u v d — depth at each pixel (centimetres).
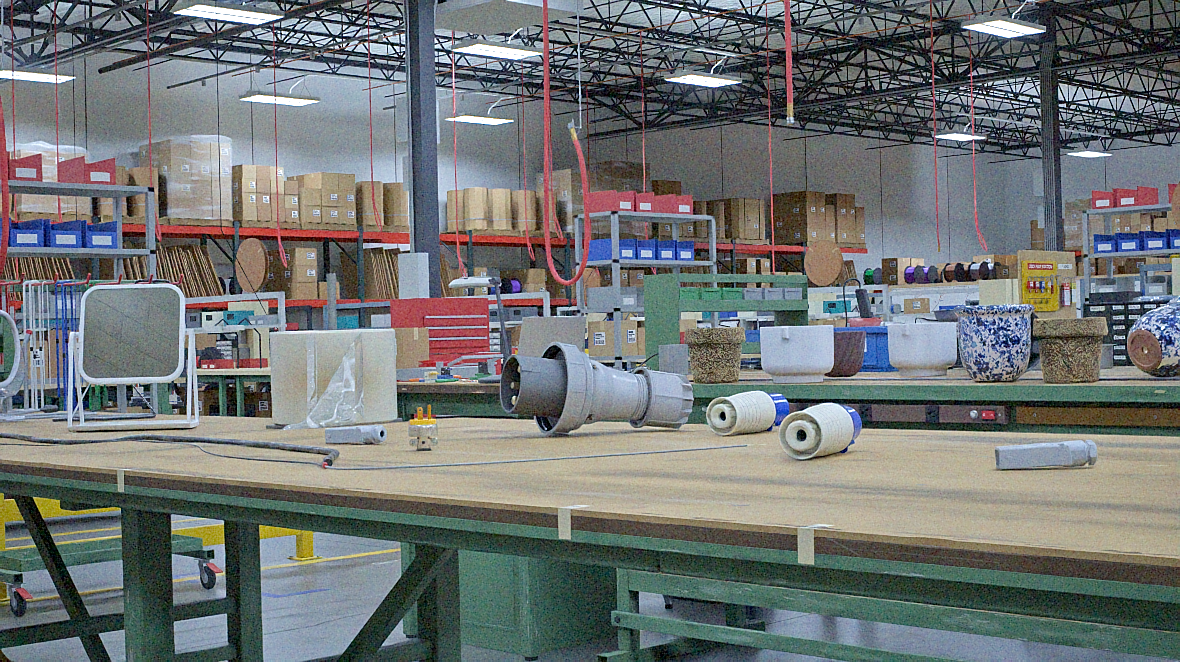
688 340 450.5
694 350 450.5
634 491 144.6
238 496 166.9
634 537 125.9
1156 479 141.7
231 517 170.8
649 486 148.9
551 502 136.8
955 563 105.0
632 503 134.3
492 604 522.4
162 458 203.0
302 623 580.3
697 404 448.4
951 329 461.4
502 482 157.1
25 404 399.6
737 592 457.5
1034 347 439.4
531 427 252.4
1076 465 154.6
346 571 710.3
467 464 179.8
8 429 312.5
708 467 168.3
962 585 106.4
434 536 146.2
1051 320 376.4
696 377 451.3
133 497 185.9
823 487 143.4
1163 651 365.7
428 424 203.8
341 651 525.8
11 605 609.1
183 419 337.4
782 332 425.8
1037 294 936.9
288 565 733.5
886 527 113.2
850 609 429.2
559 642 521.3
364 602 624.2
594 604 533.0
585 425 254.0
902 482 146.0
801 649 438.4
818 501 131.8
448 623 246.2
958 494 134.1
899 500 130.8
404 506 146.8
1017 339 390.9
